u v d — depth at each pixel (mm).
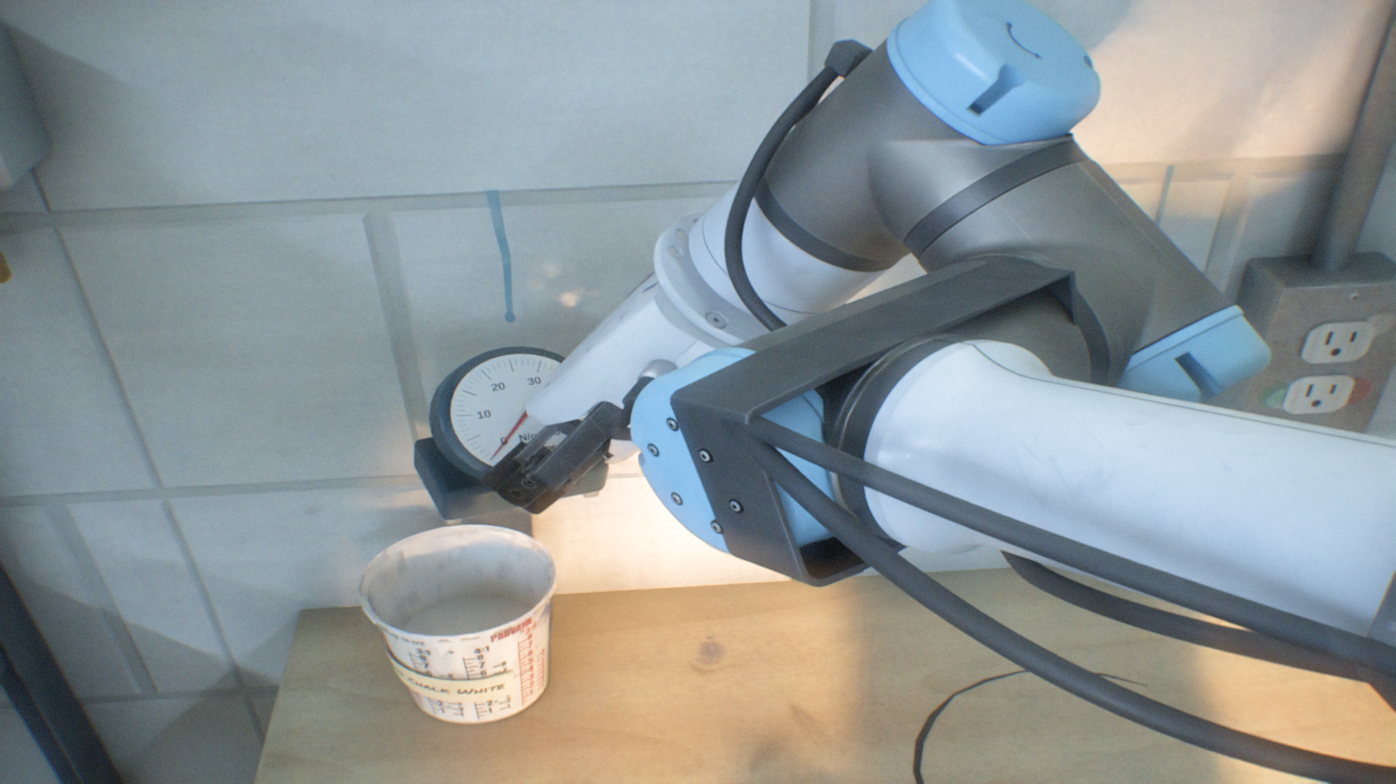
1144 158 623
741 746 685
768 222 428
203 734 864
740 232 418
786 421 300
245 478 717
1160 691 713
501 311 655
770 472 274
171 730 859
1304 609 224
